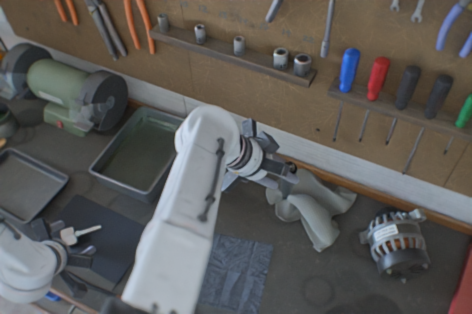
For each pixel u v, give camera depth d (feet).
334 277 3.666
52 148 4.571
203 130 2.196
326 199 4.071
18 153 4.429
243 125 2.801
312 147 4.087
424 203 3.934
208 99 4.082
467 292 3.418
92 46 4.322
